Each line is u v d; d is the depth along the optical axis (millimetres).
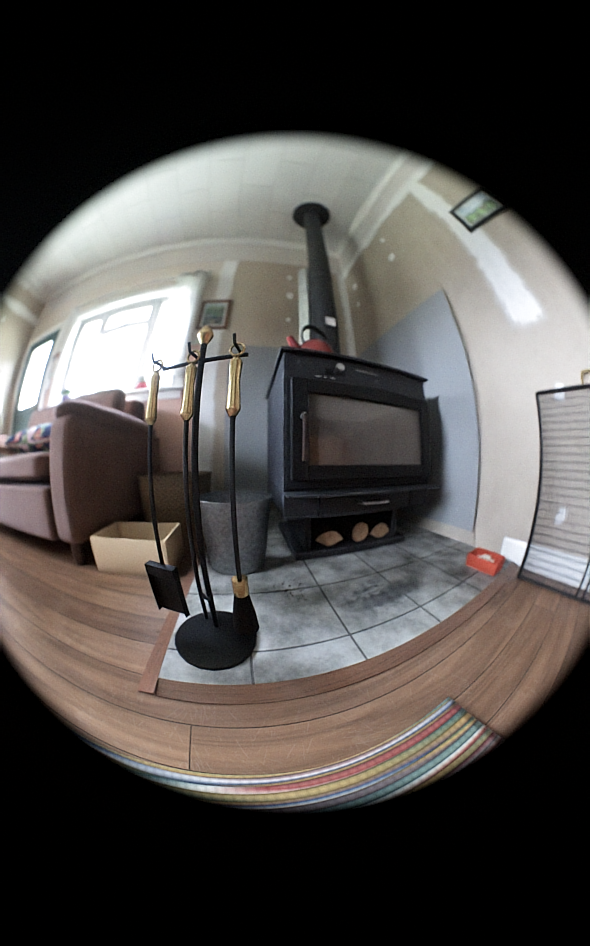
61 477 351
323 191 533
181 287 1125
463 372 591
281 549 763
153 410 262
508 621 190
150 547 478
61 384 957
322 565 628
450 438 718
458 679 132
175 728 79
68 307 749
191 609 367
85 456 450
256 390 1333
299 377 545
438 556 584
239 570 269
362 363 615
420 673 181
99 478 533
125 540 453
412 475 651
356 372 616
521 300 206
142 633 255
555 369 197
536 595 198
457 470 688
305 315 1066
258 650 274
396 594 424
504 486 478
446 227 274
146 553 474
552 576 184
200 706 136
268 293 1324
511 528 429
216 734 91
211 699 153
